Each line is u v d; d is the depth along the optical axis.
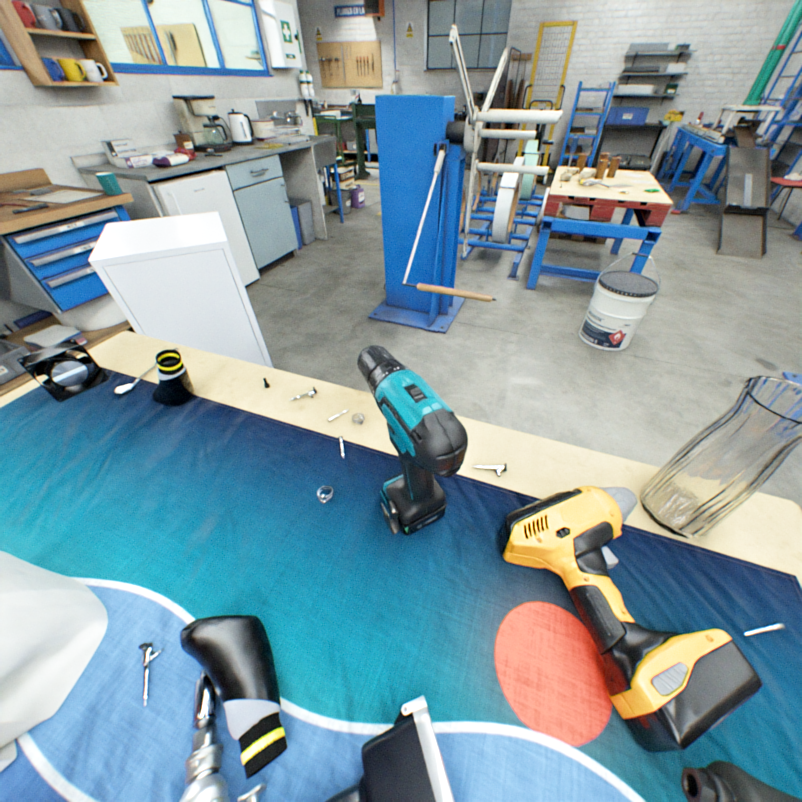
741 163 3.782
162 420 0.559
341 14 6.732
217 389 0.619
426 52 6.754
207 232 1.186
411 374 0.327
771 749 0.283
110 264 1.022
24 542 0.410
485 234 3.425
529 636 0.341
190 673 0.319
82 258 1.750
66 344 0.591
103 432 0.540
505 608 0.359
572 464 0.498
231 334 1.318
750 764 0.277
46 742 0.285
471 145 1.806
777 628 0.342
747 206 3.497
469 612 0.356
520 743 0.285
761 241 3.461
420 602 0.363
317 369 2.062
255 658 0.296
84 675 0.318
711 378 2.008
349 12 6.671
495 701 0.305
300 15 6.973
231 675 0.284
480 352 2.198
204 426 0.550
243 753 0.261
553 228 2.527
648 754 0.281
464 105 6.867
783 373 2.026
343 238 3.833
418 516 0.401
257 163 2.661
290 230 3.177
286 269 3.182
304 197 3.543
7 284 1.730
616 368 2.077
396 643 0.336
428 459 0.278
